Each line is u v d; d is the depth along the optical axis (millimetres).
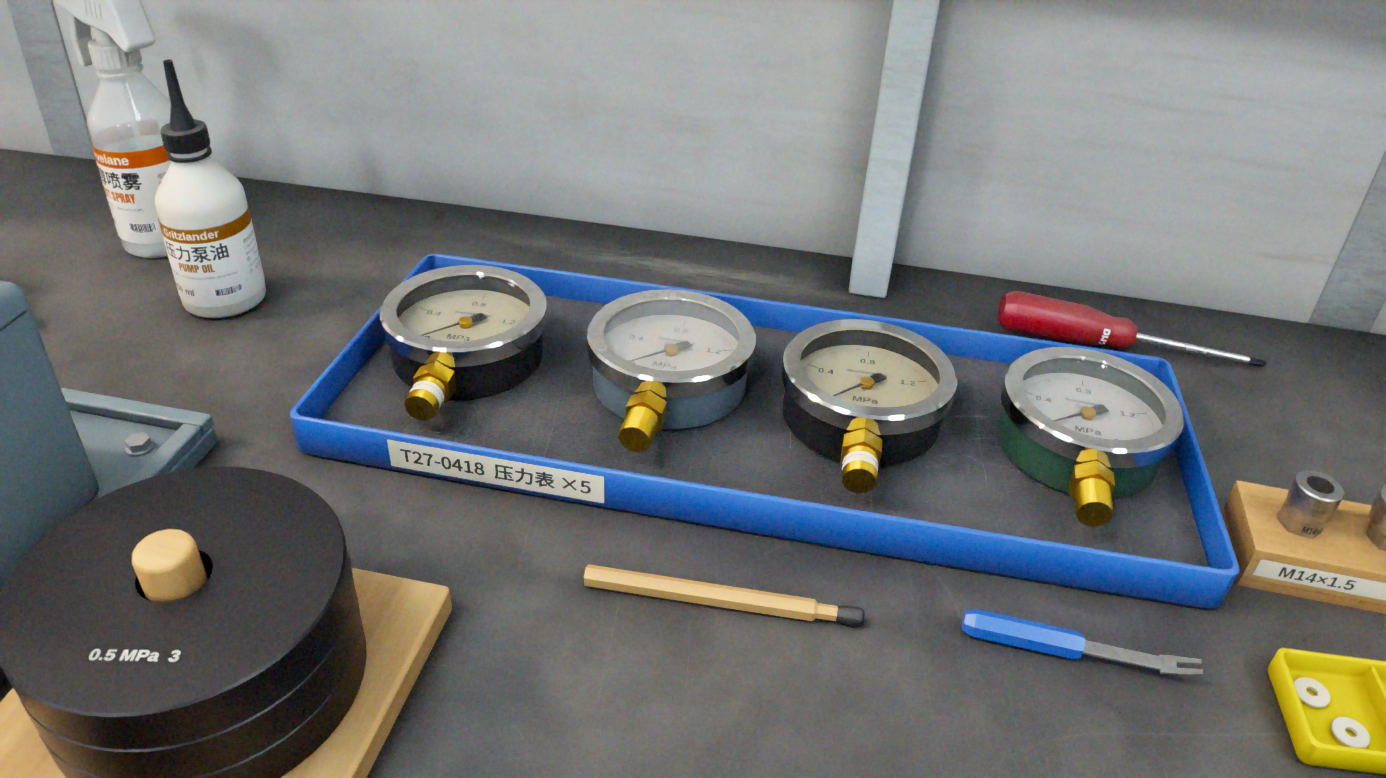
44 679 360
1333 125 702
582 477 561
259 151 897
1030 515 572
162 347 684
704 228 854
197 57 853
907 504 575
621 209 859
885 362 645
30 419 481
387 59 821
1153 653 505
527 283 672
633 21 763
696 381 592
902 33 663
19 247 789
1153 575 522
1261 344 756
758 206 832
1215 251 775
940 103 753
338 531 432
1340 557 527
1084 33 703
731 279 796
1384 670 485
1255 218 753
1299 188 733
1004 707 474
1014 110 745
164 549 397
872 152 715
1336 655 487
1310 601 538
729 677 482
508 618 506
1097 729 466
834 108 772
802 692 477
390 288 761
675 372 596
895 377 632
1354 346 761
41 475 494
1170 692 485
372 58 823
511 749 444
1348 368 735
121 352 677
